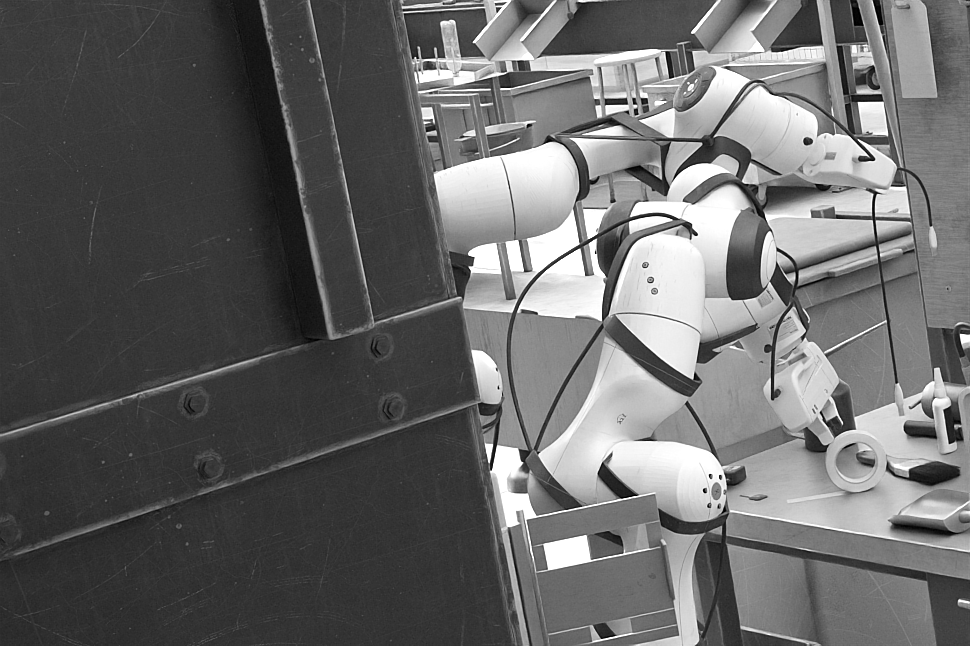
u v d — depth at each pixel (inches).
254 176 74.85
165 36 72.56
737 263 122.62
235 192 74.52
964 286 159.79
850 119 511.93
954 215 158.58
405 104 77.76
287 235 75.33
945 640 138.29
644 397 118.98
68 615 72.81
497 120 418.77
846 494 146.01
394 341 78.23
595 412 119.16
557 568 88.20
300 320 76.27
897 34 155.68
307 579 77.59
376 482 78.71
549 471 119.81
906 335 204.38
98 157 71.72
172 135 73.06
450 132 509.69
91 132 71.50
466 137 405.18
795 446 157.89
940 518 137.68
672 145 134.43
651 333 118.86
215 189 74.11
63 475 71.94
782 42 464.49
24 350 71.03
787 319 142.82
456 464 80.48
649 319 118.98
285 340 76.14
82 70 71.12
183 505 74.67
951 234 159.28
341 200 74.95
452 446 80.30
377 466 78.66
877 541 137.57
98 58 71.37
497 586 82.02
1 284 70.38
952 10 153.51
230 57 73.91
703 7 477.95
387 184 77.69
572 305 391.60
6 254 70.37
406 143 77.94
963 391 141.58
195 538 75.04
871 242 201.91
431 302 79.18
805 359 144.79
